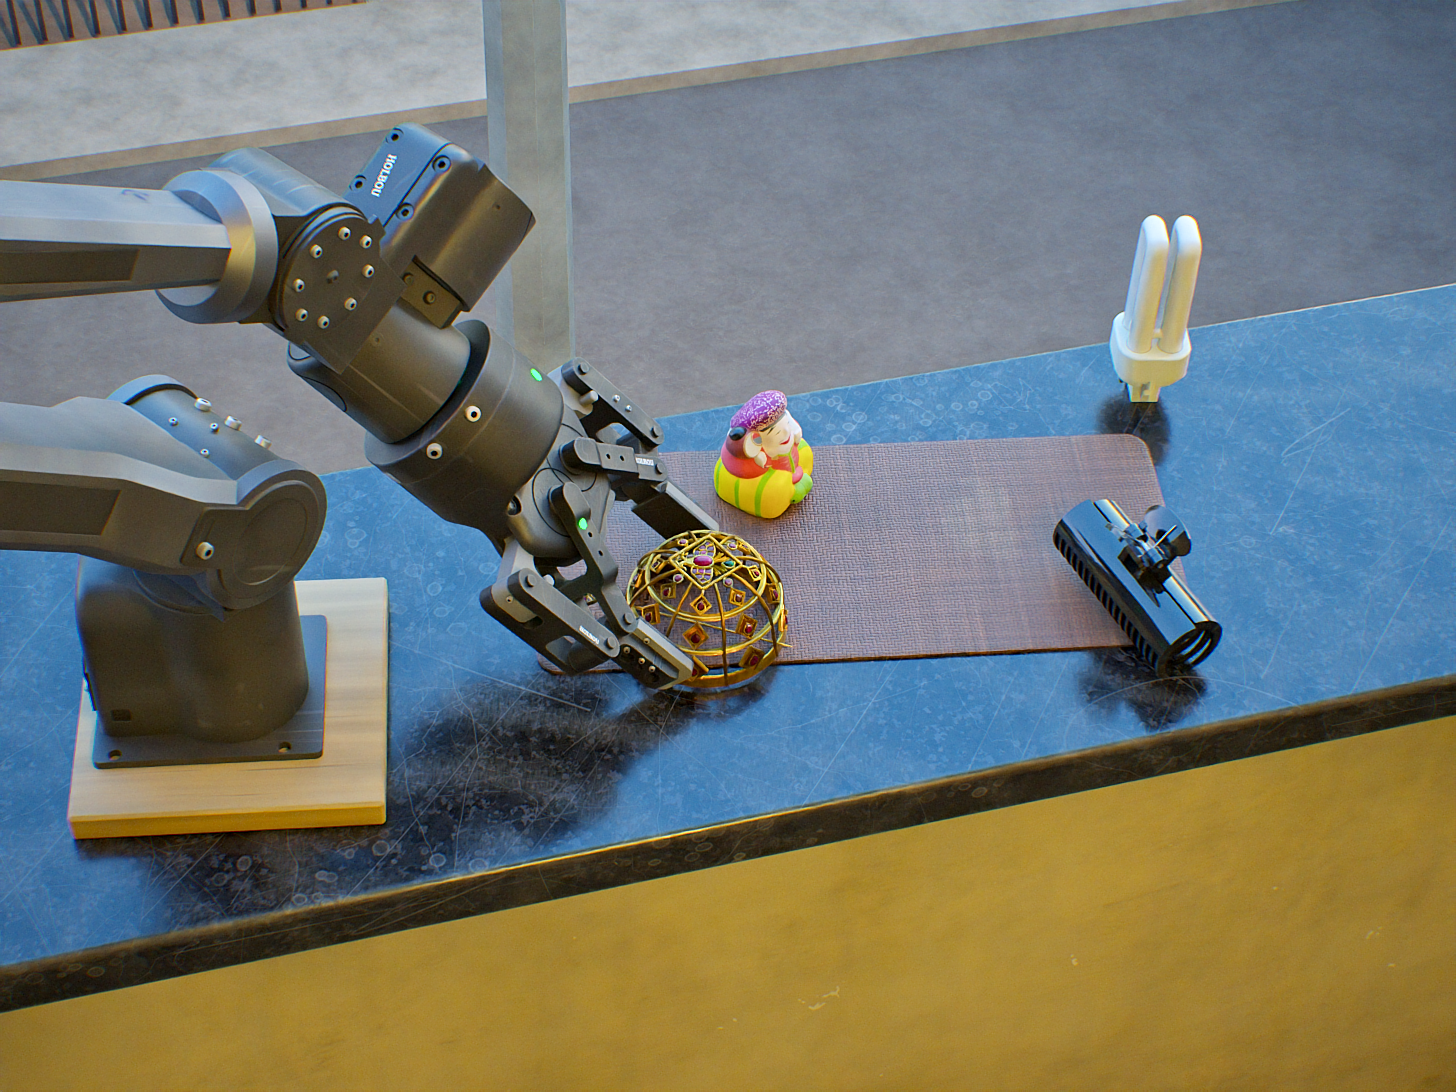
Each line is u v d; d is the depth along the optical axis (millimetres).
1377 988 1370
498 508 1052
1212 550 1190
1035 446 1232
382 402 1027
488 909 1070
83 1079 1115
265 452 990
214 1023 1111
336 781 1064
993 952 1240
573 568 1169
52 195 868
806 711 1116
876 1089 1305
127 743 1070
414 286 1027
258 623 1028
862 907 1181
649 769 1092
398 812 1073
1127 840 1200
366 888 1045
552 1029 1185
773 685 1126
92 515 923
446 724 1106
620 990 1177
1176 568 1179
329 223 944
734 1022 1223
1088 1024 1315
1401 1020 1404
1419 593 1174
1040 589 1167
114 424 960
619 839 1066
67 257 852
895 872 1167
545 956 1141
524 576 1042
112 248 867
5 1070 1095
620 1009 1188
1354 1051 1416
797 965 1201
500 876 1055
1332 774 1206
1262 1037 1375
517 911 1111
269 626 1034
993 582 1170
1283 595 1171
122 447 937
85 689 1063
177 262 897
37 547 913
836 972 1215
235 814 1054
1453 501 1216
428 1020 1153
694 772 1091
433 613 1150
